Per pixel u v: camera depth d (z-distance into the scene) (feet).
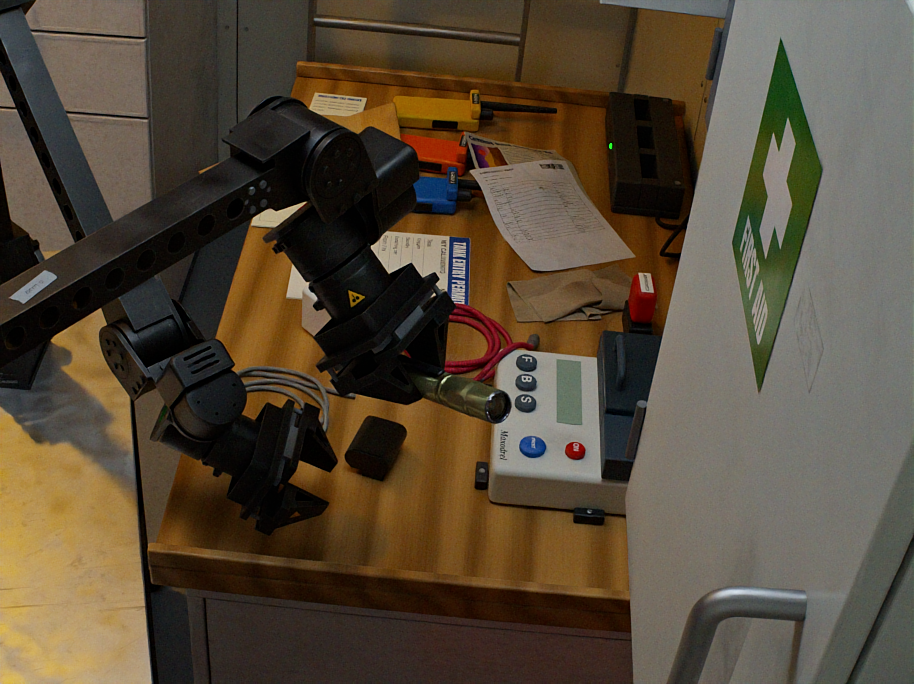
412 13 9.238
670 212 5.996
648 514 3.016
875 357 1.532
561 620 4.293
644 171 6.164
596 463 4.538
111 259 2.875
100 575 4.578
